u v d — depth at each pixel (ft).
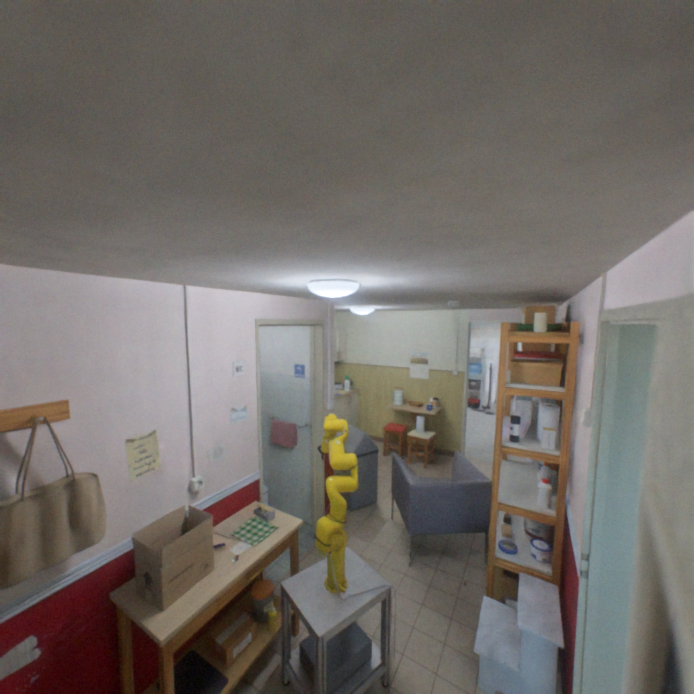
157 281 5.111
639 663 1.281
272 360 10.825
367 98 0.950
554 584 6.290
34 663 4.203
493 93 0.934
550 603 5.735
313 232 2.354
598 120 1.066
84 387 4.451
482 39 0.762
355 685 5.456
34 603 4.131
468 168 1.375
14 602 3.973
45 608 4.259
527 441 6.728
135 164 1.348
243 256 3.201
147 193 1.645
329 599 5.406
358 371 18.402
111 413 4.755
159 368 5.331
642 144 1.213
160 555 5.097
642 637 1.267
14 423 3.841
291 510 10.987
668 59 0.828
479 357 25.700
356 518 10.886
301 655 5.799
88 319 4.446
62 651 4.450
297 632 6.785
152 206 1.827
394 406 16.125
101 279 4.551
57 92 0.944
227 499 6.709
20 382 3.906
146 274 4.377
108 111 1.019
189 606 4.587
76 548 4.222
